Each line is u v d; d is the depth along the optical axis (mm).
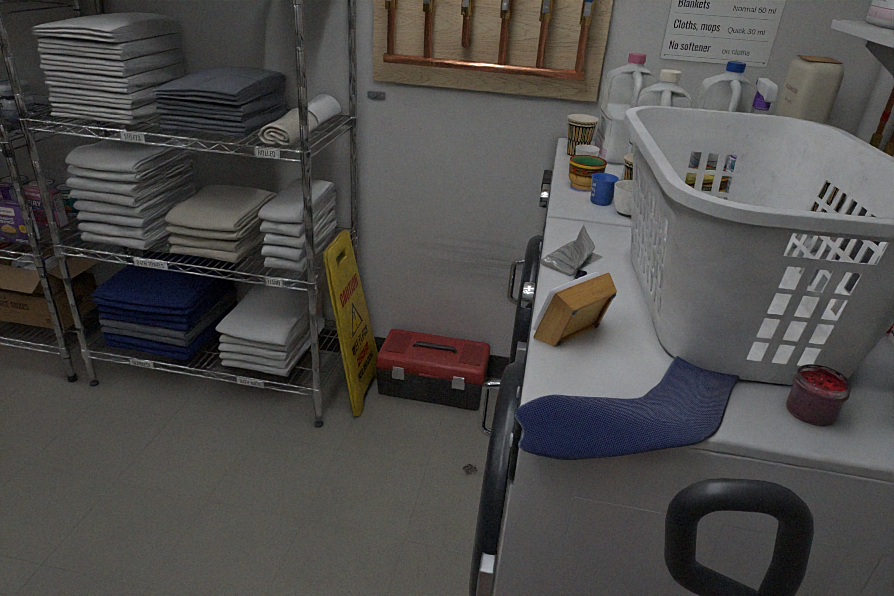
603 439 792
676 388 866
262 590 1653
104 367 2438
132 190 1962
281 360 2163
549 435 804
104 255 2624
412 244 2324
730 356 877
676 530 569
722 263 800
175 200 2190
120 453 2049
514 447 865
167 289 2214
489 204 2193
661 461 825
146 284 2233
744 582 895
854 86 1812
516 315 1732
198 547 1756
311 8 2000
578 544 923
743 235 767
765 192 1242
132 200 1972
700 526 863
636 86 1696
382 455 2109
